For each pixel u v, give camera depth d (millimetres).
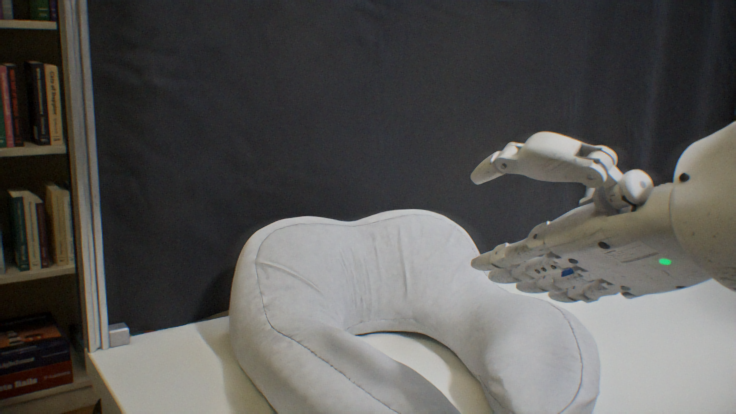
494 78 915
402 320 706
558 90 988
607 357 689
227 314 2186
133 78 646
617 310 812
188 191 705
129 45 637
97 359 650
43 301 2066
